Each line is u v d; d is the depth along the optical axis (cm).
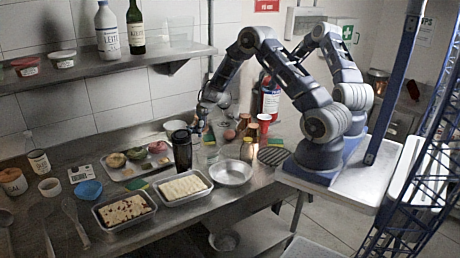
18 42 101.5
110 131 142.9
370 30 236.6
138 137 154.1
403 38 71.5
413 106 198.5
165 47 125.7
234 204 115.5
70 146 133.7
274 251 186.4
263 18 166.5
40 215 101.0
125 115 145.8
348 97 97.3
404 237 75.1
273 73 87.2
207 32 149.5
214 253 159.4
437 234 193.3
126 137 149.8
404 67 74.8
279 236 171.2
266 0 160.8
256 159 139.5
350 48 208.5
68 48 113.4
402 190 68.7
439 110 55.7
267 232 174.1
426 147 55.9
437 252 178.2
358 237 195.6
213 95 112.4
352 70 102.4
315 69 217.7
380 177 89.1
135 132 151.5
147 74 142.0
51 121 124.8
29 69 88.3
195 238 169.1
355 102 98.1
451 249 179.1
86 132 137.6
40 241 90.3
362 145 106.9
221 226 119.6
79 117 132.0
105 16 96.7
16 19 96.9
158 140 150.4
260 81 179.1
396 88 78.7
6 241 88.3
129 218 98.3
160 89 150.3
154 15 129.0
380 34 243.7
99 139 141.2
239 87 182.4
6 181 104.6
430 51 213.4
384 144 107.7
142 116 151.9
